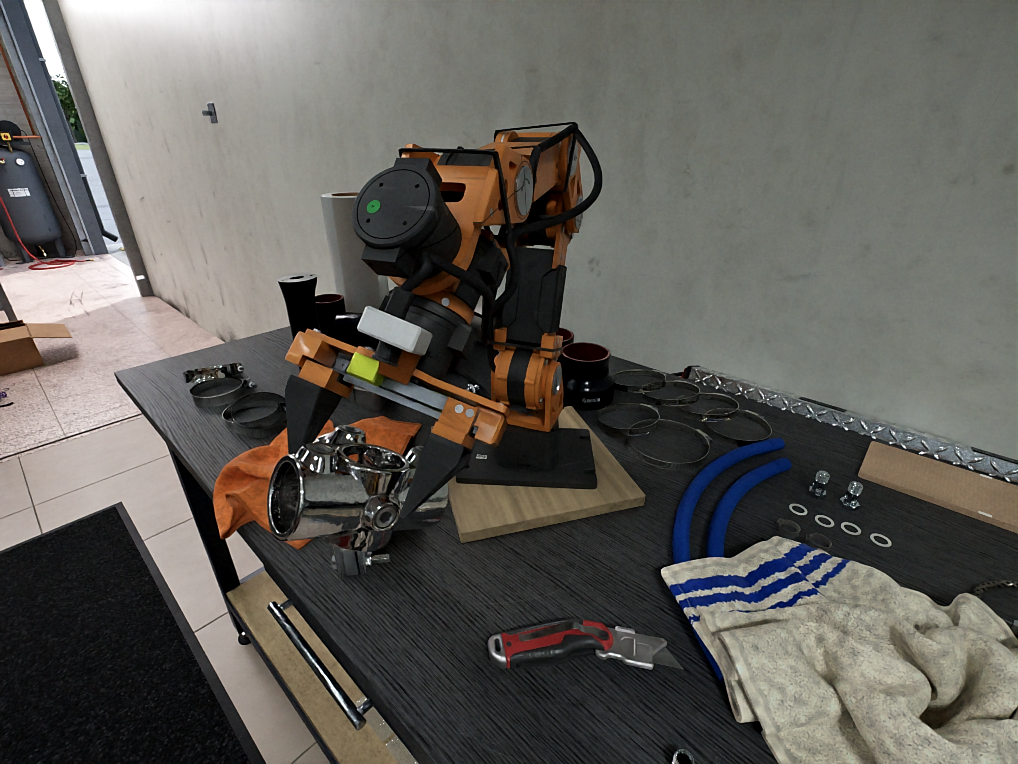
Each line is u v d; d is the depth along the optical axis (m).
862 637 0.402
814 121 0.728
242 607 1.165
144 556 1.562
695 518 0.592
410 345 0.283
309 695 0.982
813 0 0.685
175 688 1.185
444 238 0.304
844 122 0.705
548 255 0.552
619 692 0.407
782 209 0.794
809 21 0.695
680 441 0.741
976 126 0.619
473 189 0.336
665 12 0.816
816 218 0.766
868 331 0.768
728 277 0.886
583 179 1.021
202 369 0.932
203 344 3.159
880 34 0.651
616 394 0.876
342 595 0.493
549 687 0.410
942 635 0.376
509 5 1.007
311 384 0.340
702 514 0.598
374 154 1.473
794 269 0.810
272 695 1.176
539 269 0.558
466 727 0.383
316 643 1.082
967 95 0.615
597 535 0.567
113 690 1.180
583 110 0.972
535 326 0.568
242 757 1.054
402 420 0.796
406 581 0.508
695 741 0.374
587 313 1.127
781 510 0.604
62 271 4.864
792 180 0.771
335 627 0.461
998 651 0.370
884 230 0.714
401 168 0.298
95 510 1.758
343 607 0.480
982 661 0.375
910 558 0.536
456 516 0.570
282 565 0.527
